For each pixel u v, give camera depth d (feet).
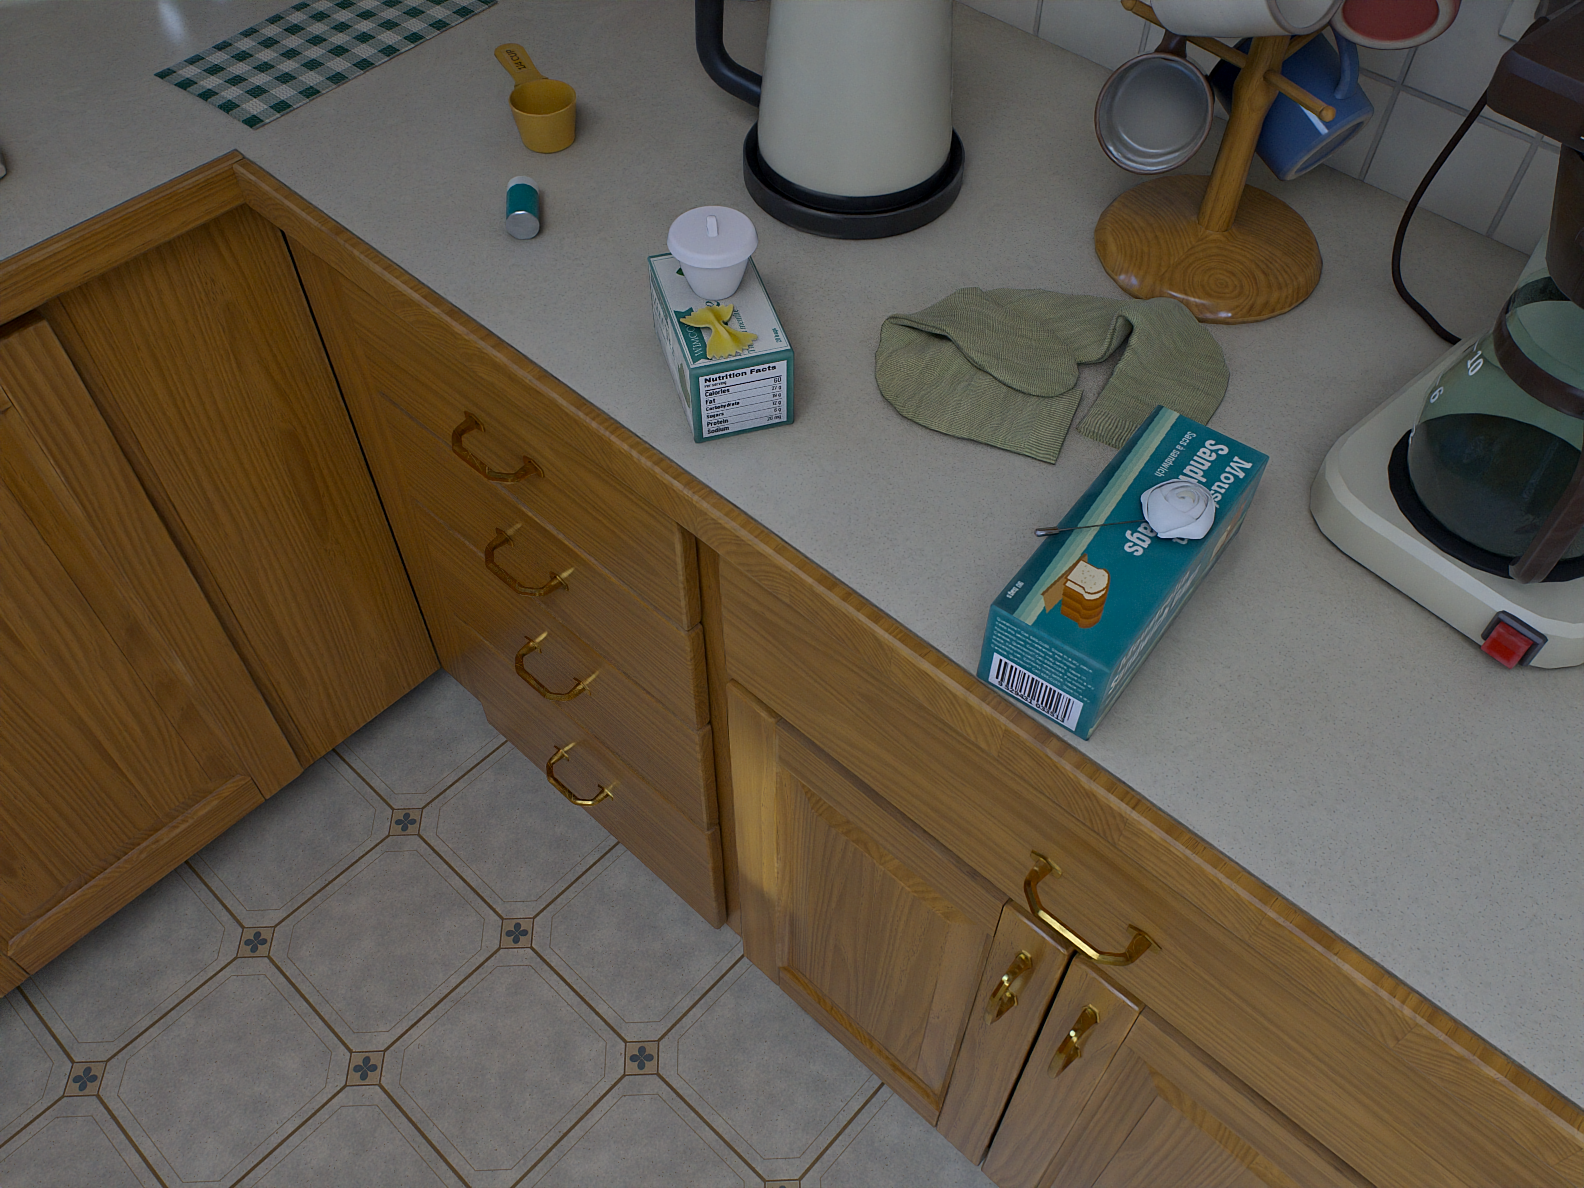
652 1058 5.033
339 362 4.290
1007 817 2.793
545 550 3.788
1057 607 2.330
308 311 4.172
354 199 3.442
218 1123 4.870
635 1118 4.894
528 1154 4.811
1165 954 2.669
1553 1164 2.071
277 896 5.433
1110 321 3.127
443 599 5.095
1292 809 2.341
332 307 4.030
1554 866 2.276
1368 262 3.314
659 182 3.500
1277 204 3.359
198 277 3.813
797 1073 5.002
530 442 3.395
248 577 4.606
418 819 5.661
